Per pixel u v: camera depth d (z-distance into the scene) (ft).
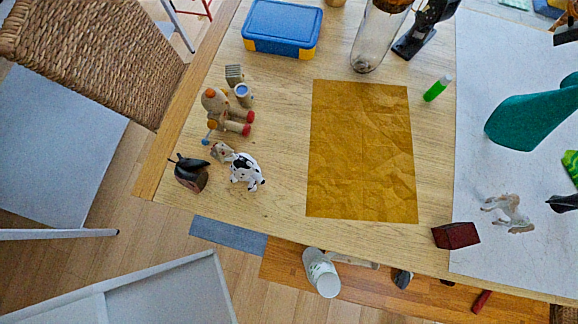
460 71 1.904
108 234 3.601
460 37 2.020
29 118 3.683
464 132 1.733
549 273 1.422
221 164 1.666
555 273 1.421
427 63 1.933
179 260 2.514
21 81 3.926
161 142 1.718
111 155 3.476
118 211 3.958
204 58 1.948
